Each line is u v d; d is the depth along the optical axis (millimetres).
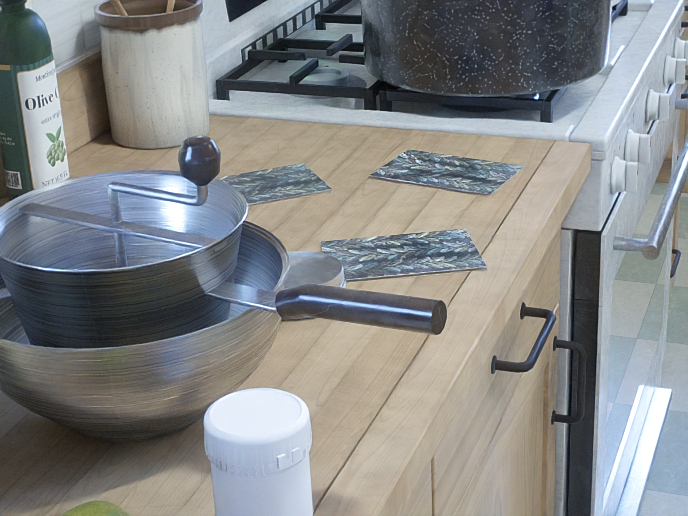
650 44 1995
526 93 1685
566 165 1554
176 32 1624
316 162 1602
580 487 1846
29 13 1431
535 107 1711
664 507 2473
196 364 958
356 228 1410
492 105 1730
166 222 1117
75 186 1103
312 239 1389
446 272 1297
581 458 1827
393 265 1311
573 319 1768
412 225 1410
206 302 995
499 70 1666
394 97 1774
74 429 1017
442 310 908
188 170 949
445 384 1099
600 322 1722
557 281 1689
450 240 1362
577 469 1836
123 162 1635
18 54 1421
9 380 971
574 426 1811
